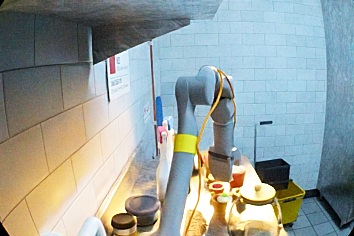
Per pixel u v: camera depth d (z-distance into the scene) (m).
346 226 1.640
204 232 0.682
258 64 2.127
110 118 0.840
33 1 0.289
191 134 0.522
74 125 0.568
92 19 0.535
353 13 1.359
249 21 2.057
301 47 2.072
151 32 0.650
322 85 2.127
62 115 0.510
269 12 2.029
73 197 0.531
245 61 2.128
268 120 2.219
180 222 0.474
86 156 0.628
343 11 1.546
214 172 0.850
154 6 0.463
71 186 0.528
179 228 0.470
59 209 0.458
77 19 0.508
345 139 1.776
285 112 2.197
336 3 1.632
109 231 0.678
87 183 0.620
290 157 2.278
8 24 0.298
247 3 2.026
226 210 0.810
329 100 2.073
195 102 0.556
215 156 0.826
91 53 0.677
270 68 2.128
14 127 0.338
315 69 2.102
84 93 0.631
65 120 0.523
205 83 0.535
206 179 0.999
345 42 1.653
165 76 2.188
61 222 0.456
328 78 2.064
